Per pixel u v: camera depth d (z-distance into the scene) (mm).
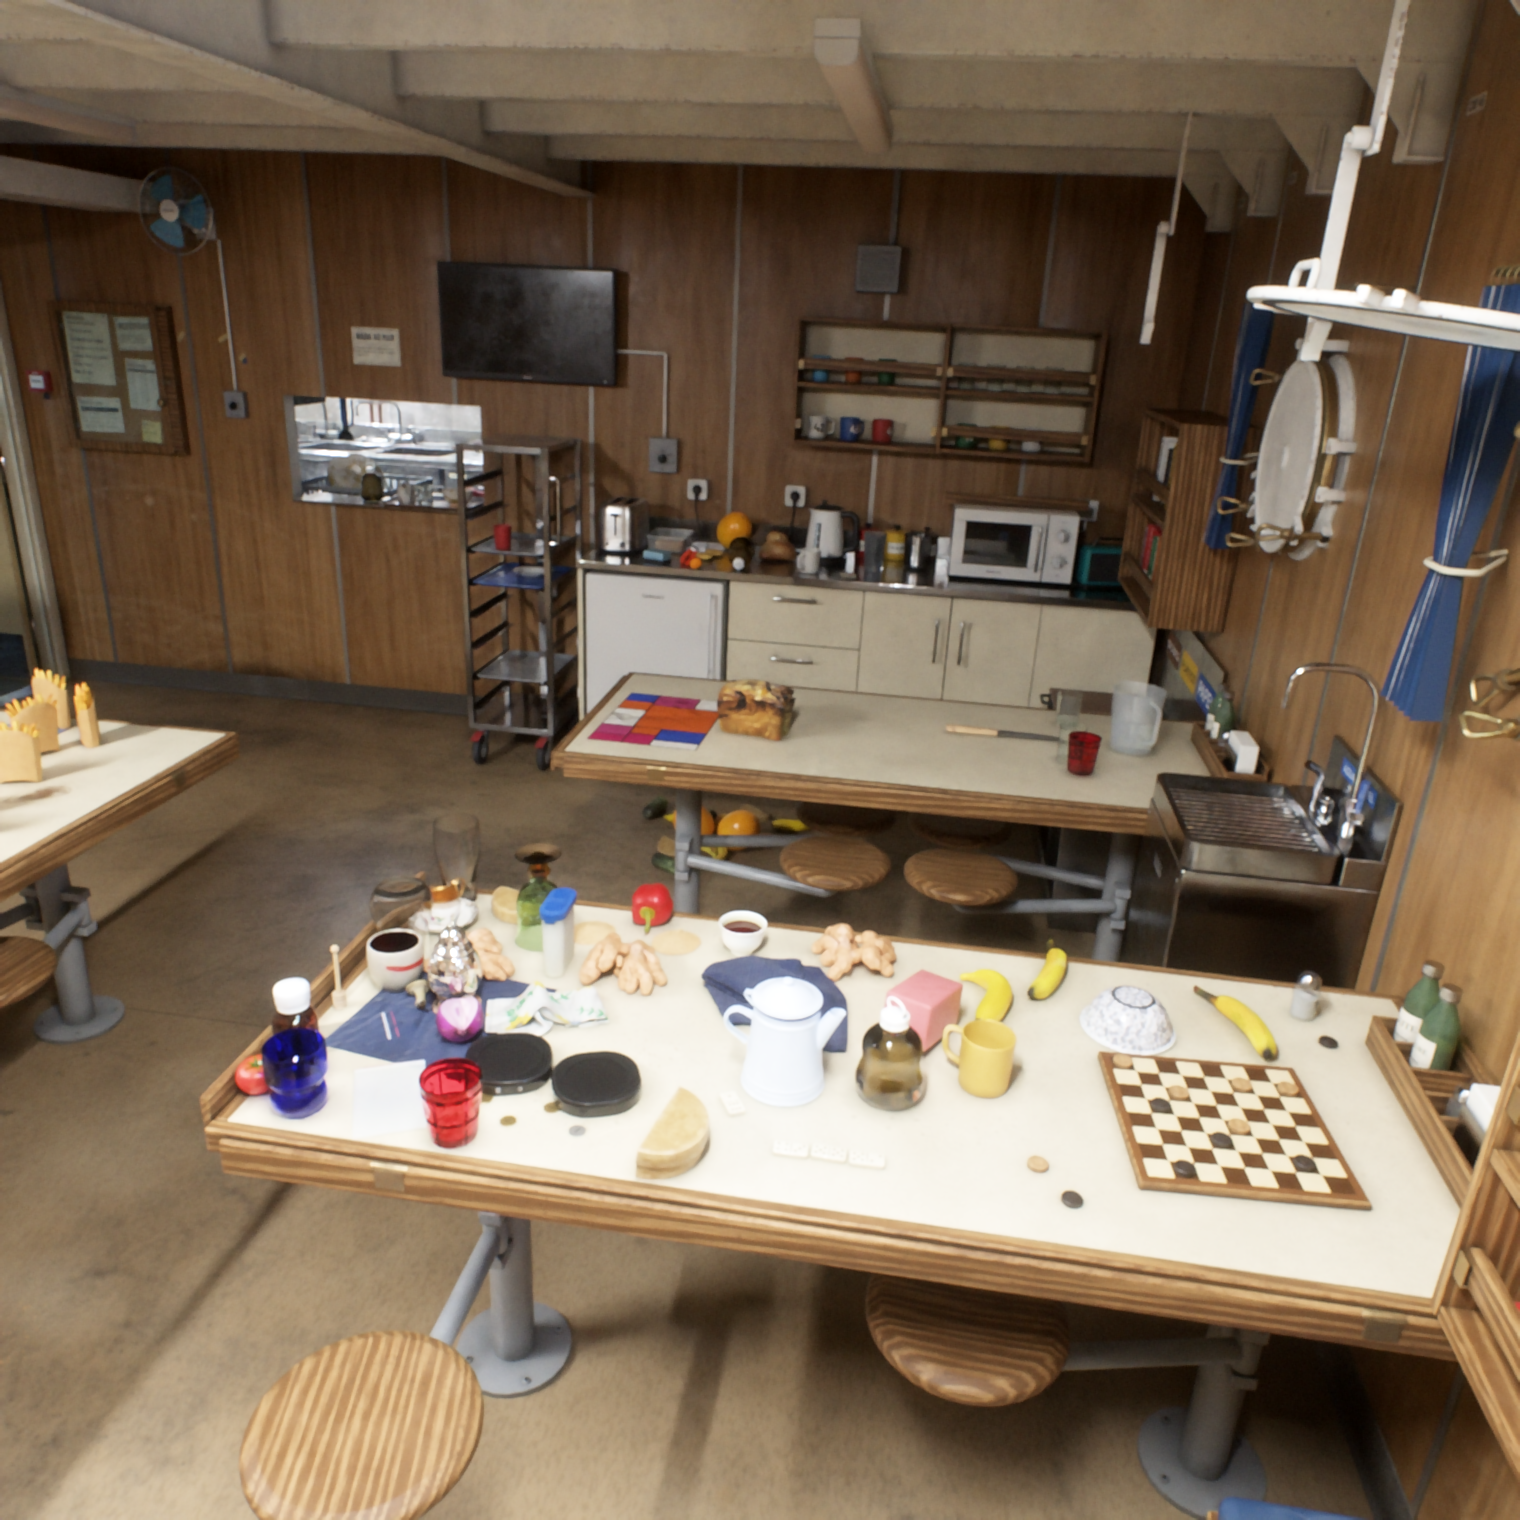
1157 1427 2050
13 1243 2344
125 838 4083
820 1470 1959
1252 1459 2000
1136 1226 1482
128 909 3619
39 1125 2675
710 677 4590
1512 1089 1212
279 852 4033
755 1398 2084
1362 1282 1410
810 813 3423
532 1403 2055
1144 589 3674
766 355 4681
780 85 2887
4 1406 2004
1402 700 1847
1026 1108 1696
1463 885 1858
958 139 3403
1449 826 1925
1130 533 4086
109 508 5370
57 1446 1939
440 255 4743
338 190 4716
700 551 4757
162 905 3652
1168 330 4422
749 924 2088
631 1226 1502
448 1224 2444
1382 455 2373
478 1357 2125
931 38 2279
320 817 4318
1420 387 2217
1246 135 3288
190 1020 3085
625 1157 1561
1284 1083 1745
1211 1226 1488
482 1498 1887
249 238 4839
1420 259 2276
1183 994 2008
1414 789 2071
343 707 5482
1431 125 2202
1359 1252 1457
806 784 2870
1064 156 3908
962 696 4462
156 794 2673
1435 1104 1686
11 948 2542
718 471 4874
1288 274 3174
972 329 4521
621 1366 2134
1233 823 2360
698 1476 1939
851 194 4428
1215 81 2743
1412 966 2010
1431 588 1803
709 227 4547
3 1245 2338
